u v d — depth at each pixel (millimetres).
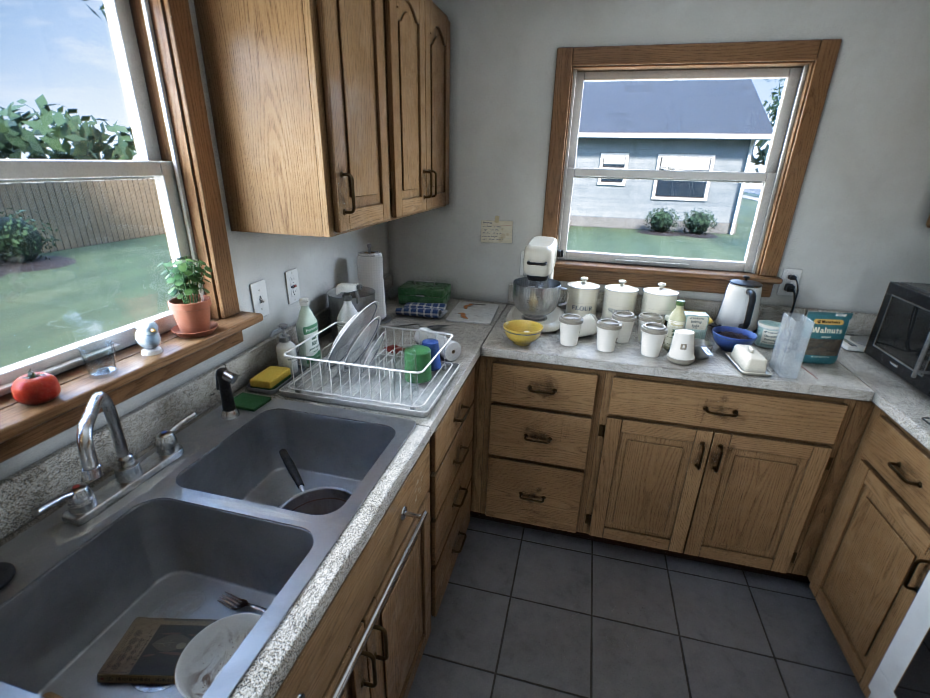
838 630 1562
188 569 1015
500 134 2080
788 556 1793
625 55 1849
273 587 964
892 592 1343
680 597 1842
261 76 1150
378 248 2292
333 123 1179
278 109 1169
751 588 1889
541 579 1908
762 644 1668
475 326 2007
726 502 1779
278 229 1290
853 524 1564
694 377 1626
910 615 1203
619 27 1834
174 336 1191
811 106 1762
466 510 1946
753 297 1823
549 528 2144
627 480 1850
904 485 1341
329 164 1219
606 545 2086
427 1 1682
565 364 1727
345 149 1269
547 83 1964
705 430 1701
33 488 887
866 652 1425
